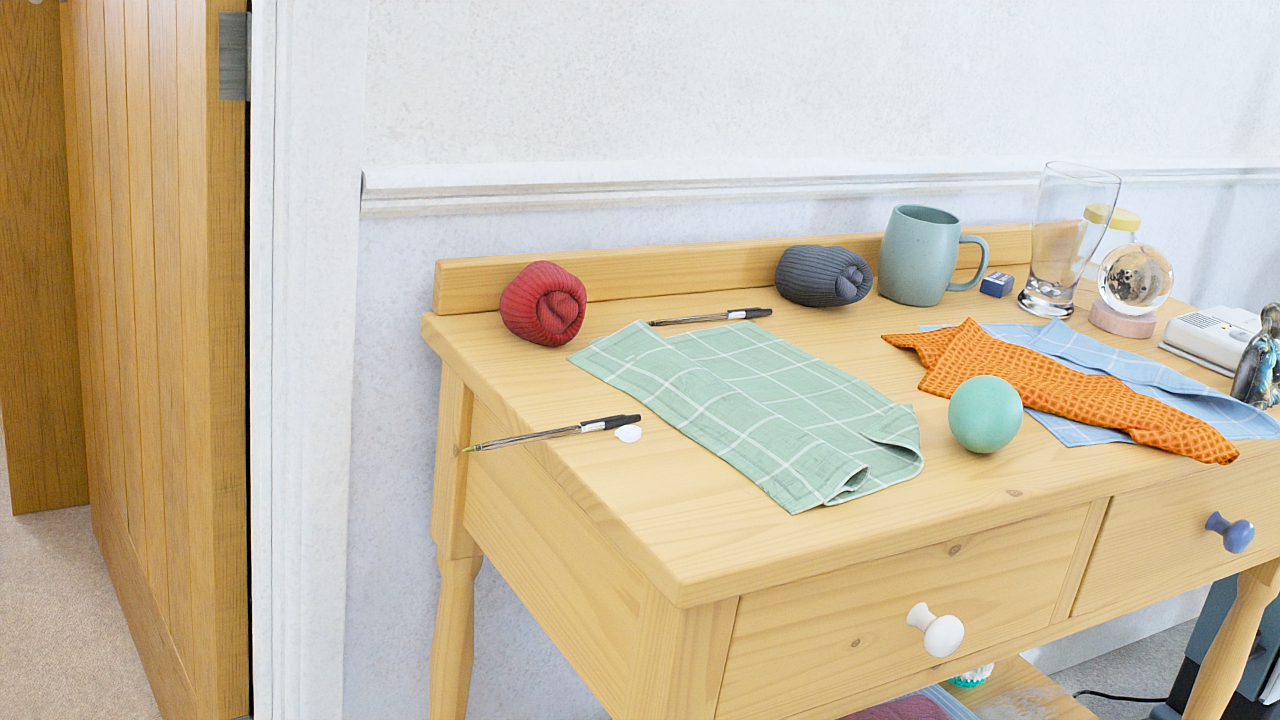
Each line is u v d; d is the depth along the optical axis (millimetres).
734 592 744
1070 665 2024
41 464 1997
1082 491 919
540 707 1378
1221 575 1189
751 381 999
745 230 1231
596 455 844
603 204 1117
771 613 810
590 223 1125
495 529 1032
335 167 949
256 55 938
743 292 1205
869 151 1276
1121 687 1993
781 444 865
